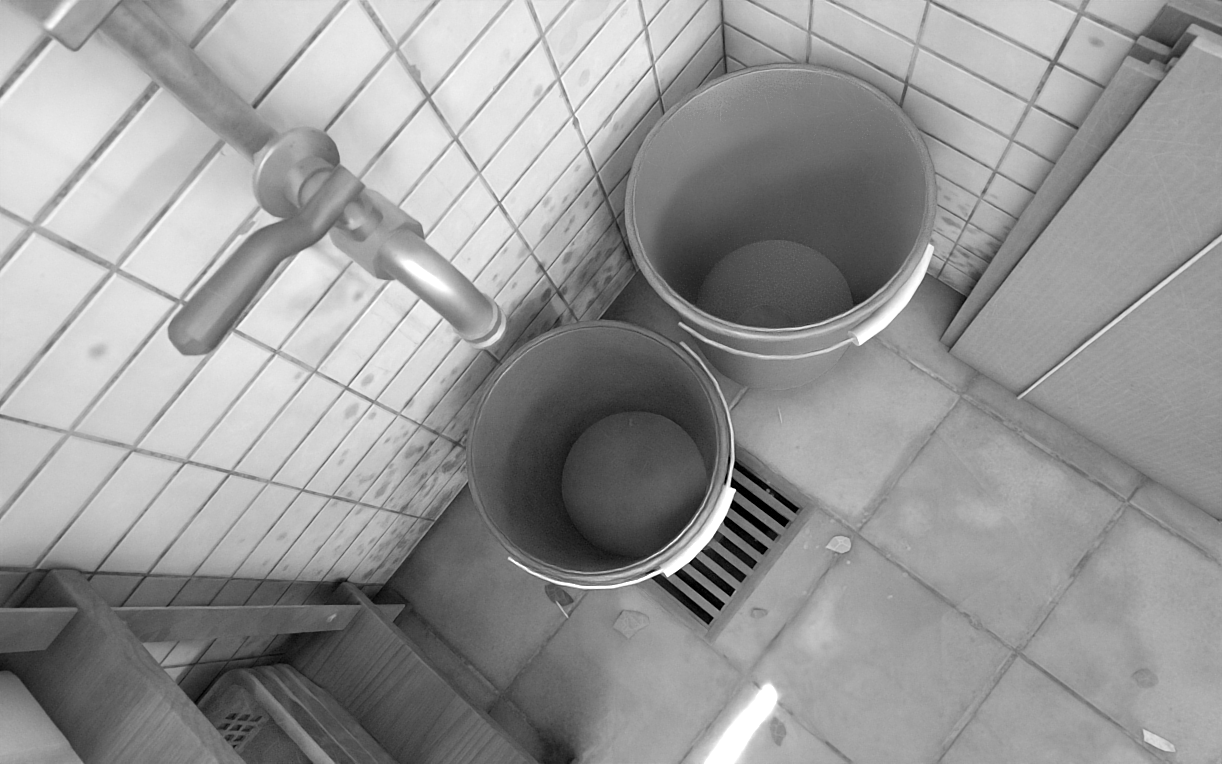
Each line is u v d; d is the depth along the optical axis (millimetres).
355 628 838
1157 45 455
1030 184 681
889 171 730
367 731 805
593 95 686
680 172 787
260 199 400
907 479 890
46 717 469
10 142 343
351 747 703
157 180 409
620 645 908
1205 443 709
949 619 848
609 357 810
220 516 628
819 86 713
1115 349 677
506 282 764
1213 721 779
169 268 448
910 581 864
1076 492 853
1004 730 812
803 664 865
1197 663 793
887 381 920
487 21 530
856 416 917
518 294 798
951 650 840
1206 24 437
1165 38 460
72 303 413
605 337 763
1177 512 829
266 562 726
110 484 512
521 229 727
